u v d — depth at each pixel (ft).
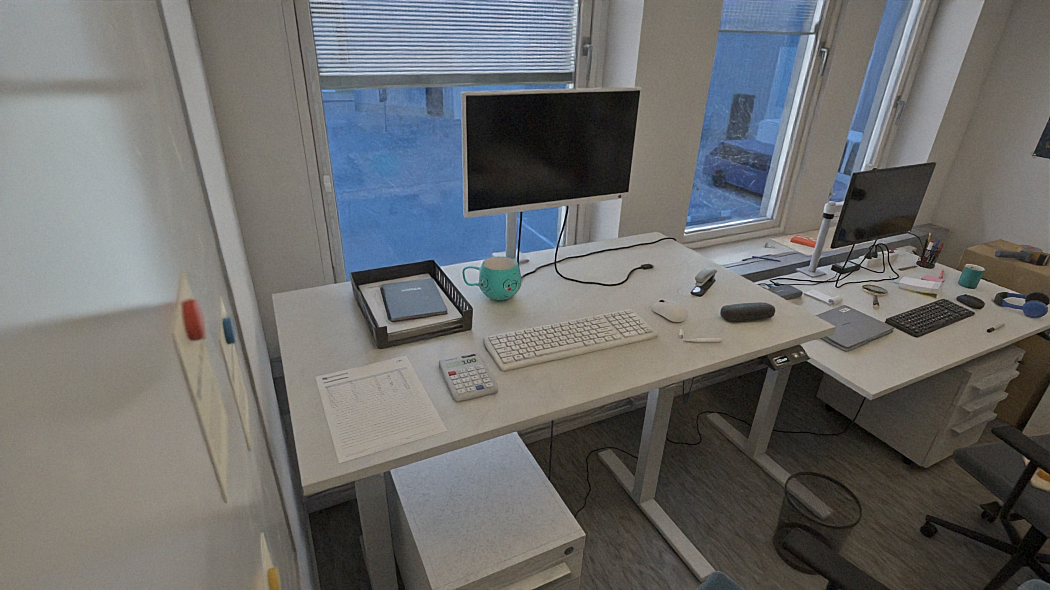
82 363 0.622
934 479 8.165
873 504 7.702
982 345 6.957
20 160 0.563
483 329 4.751
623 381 4.142
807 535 4.504
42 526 0.464
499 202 4.930
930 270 9.060
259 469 2.274
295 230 5.658
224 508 1.316
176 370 1.096
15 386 0.465
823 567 4.244
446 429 3.600
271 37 4.855
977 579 6.695
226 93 4.884
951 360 6.619
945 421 7.690
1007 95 9.646
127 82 1.168
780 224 10.224
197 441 1.161
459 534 4.772
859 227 7.594
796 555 4.373
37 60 0.666
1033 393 8.972
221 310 1.999
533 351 4.362
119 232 0.880
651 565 6.734
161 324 1.045
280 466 4.337
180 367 1.139
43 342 0.534
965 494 7.919
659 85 6.870
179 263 1.367
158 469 0.836
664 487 7.863
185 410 1.105
